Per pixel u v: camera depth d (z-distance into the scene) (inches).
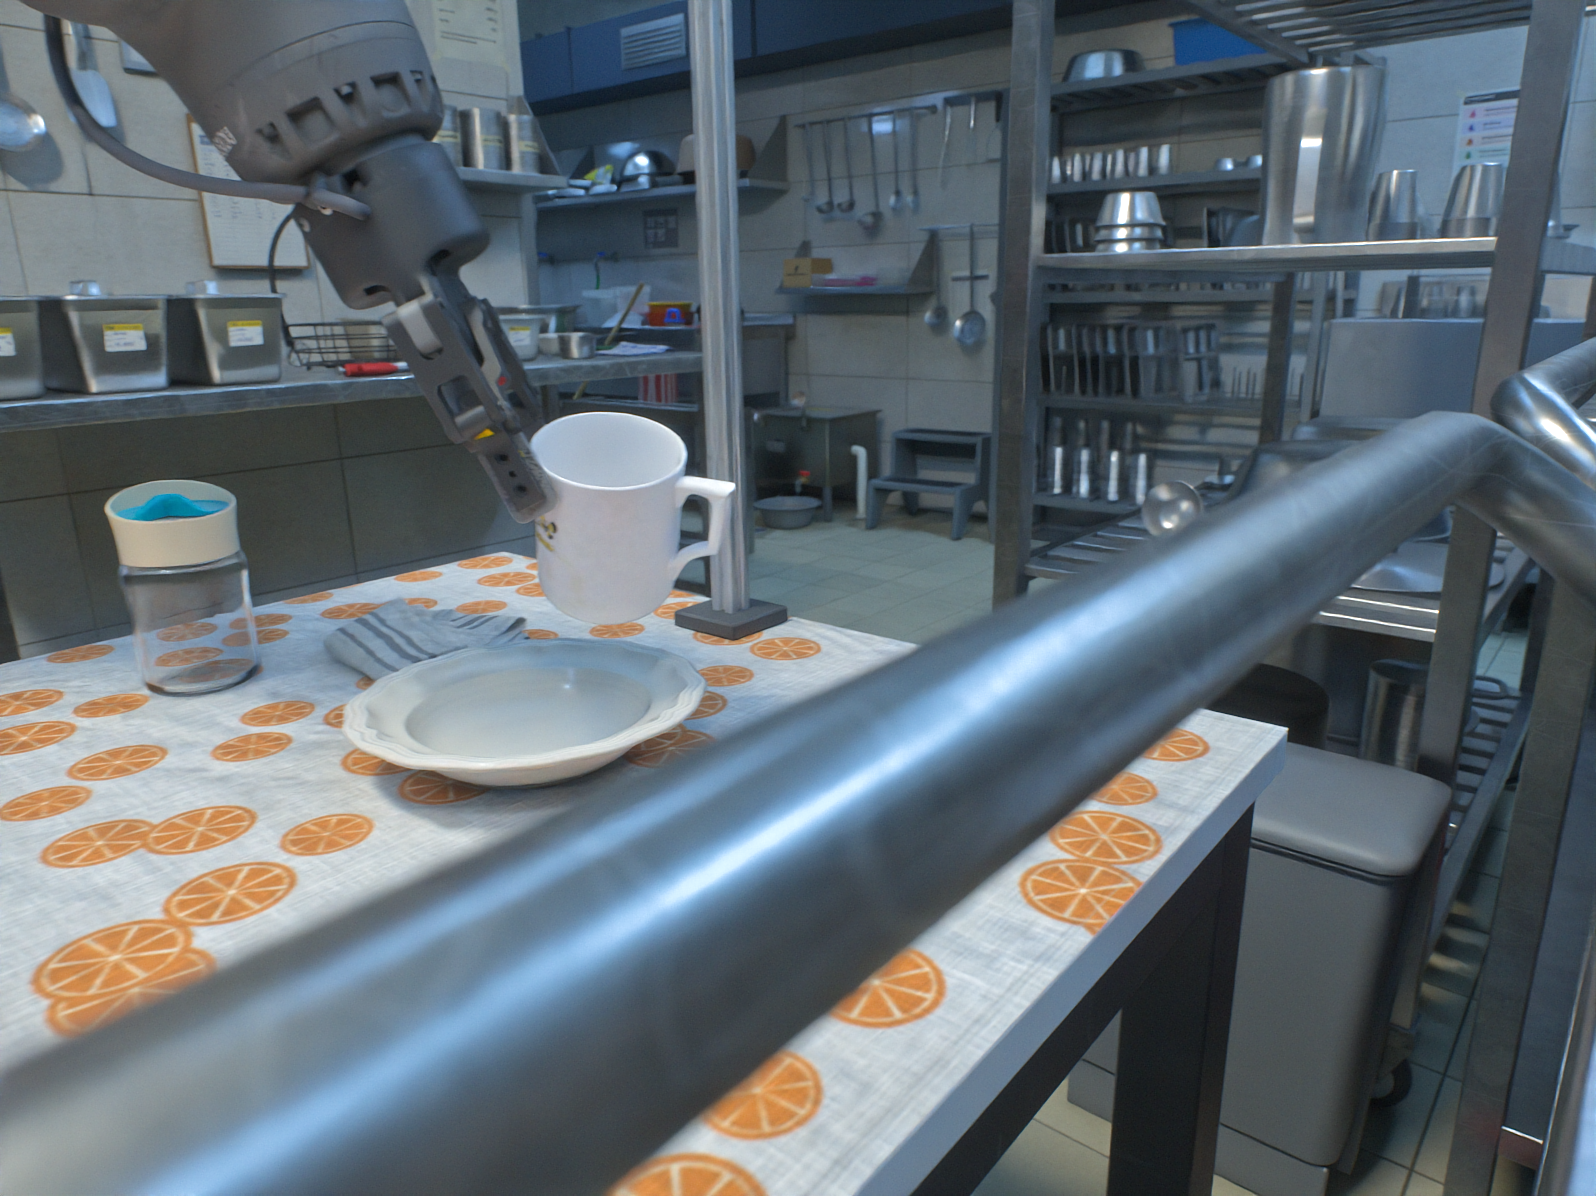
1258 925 43.26
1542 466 12.26
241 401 70.58
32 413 61.79
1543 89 38.99
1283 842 41.25
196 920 16.28
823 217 197.59
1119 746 4.47
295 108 17.06
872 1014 13.91
